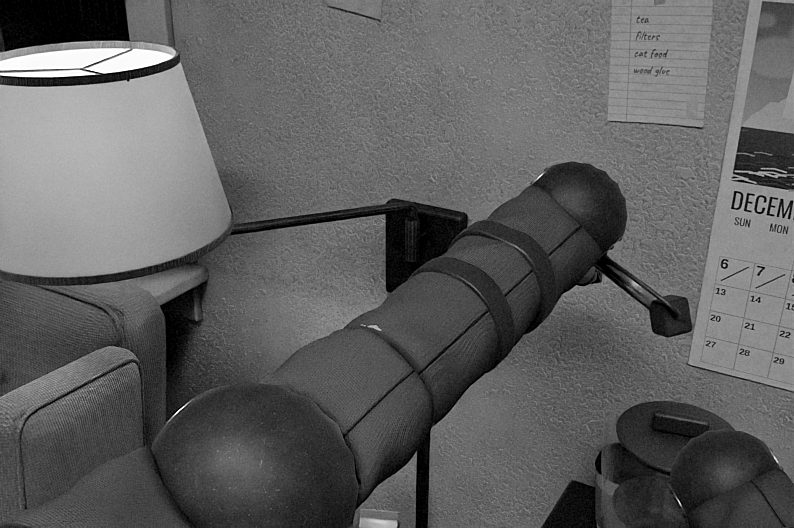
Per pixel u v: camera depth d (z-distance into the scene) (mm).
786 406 920
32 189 755
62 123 742
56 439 914
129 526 302
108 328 1071
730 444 538
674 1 824
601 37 875
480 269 476
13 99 740
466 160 1012
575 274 530
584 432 1070
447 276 472
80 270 771
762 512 482
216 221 858
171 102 800
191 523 329
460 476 1207
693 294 928
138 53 904
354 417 399
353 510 369
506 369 1096
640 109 881
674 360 969
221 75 1158
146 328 1088
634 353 992
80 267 770
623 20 856
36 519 289
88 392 962
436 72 989
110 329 1072
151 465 342
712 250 894
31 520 289
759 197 849
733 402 951
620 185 925
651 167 900
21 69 874
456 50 965
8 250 775
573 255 520
